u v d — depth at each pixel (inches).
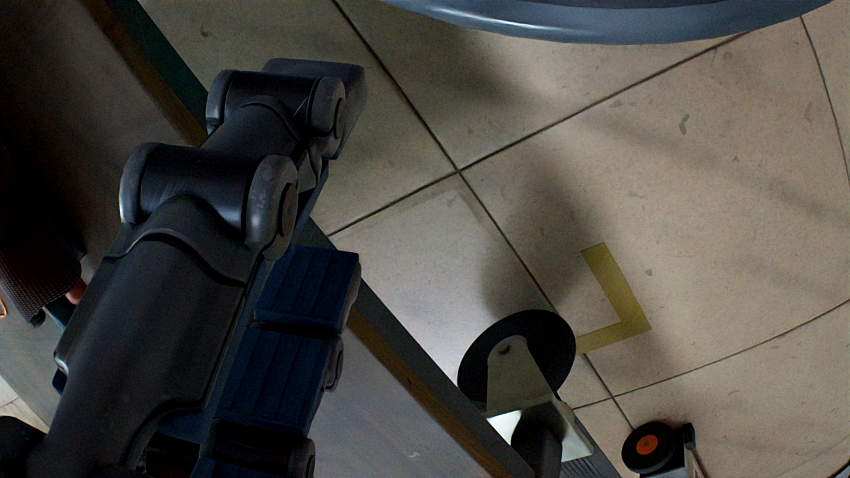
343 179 26.65
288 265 6.35
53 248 13.66
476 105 23.23
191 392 2.43
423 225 27.13
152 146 3.24
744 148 21.39
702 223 23.78
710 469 33.32
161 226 2.86
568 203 24.79
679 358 28.34
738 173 22.06
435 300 29.56
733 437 31.12
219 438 4.77
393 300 30.18
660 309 26.85
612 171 23.48
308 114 4.12
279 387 5.06
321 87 4.13
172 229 2.85
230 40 23.83
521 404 21.44
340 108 4.30
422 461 17.37
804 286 24.14
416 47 22.39
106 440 2.07
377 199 26.86
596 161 23.40
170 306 2.60
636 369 29.38
